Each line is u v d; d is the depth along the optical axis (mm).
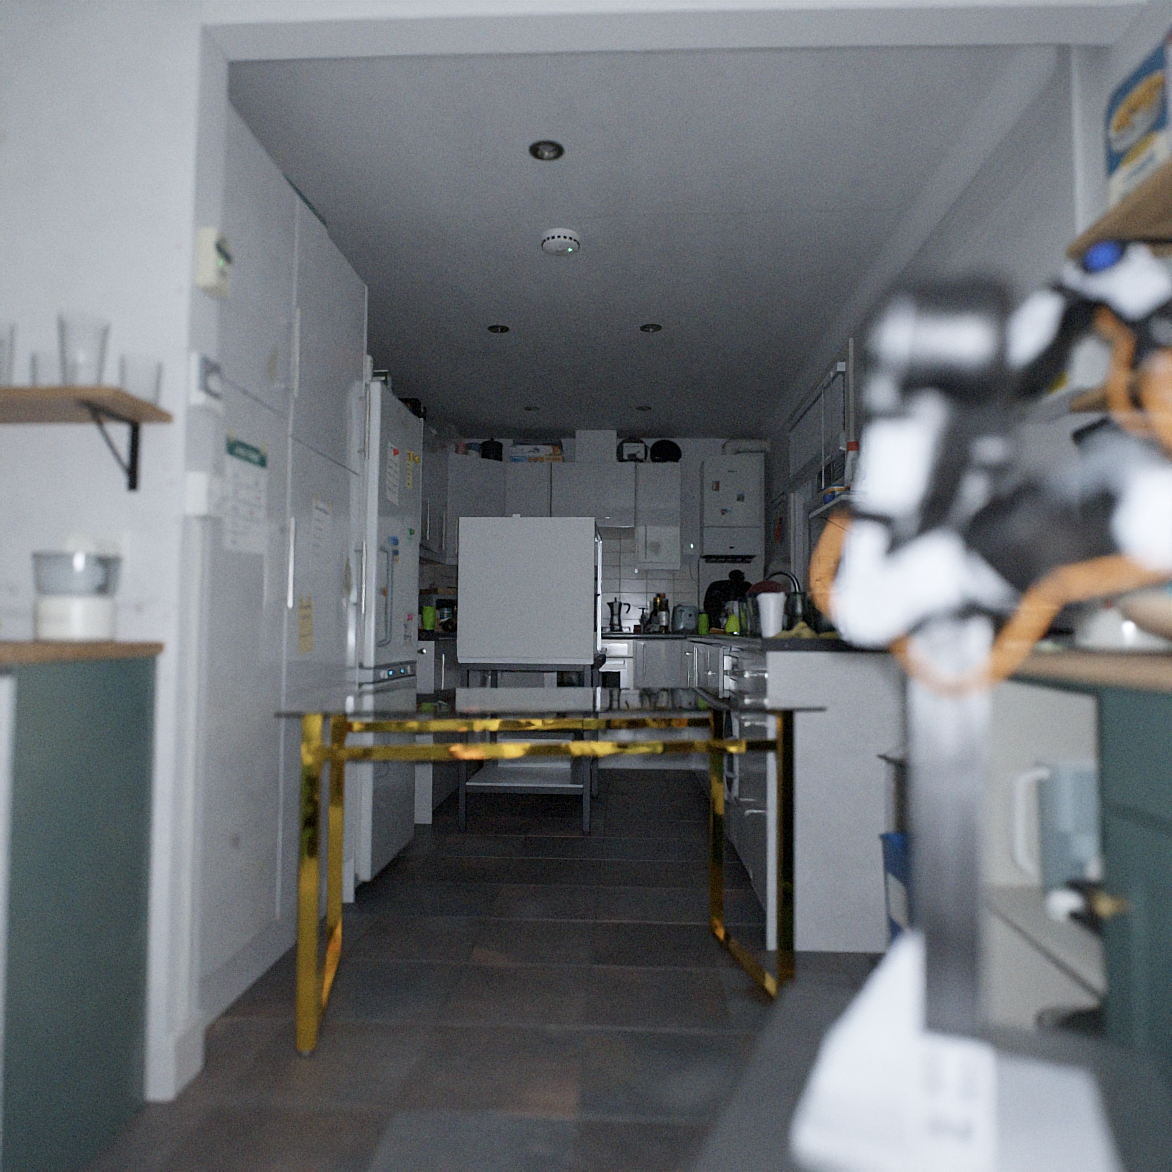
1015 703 1491
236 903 1904
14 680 1213
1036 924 1272
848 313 3635
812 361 4301
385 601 2913
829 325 3807
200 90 1678
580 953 2324
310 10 1664
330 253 2482
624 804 4328
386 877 3015
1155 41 1571
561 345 4113
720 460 5745
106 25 1682
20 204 1671
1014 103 2130
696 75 2093
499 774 3908
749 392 4893
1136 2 1592
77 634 1415
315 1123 1506
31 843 1248
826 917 2350
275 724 2116
